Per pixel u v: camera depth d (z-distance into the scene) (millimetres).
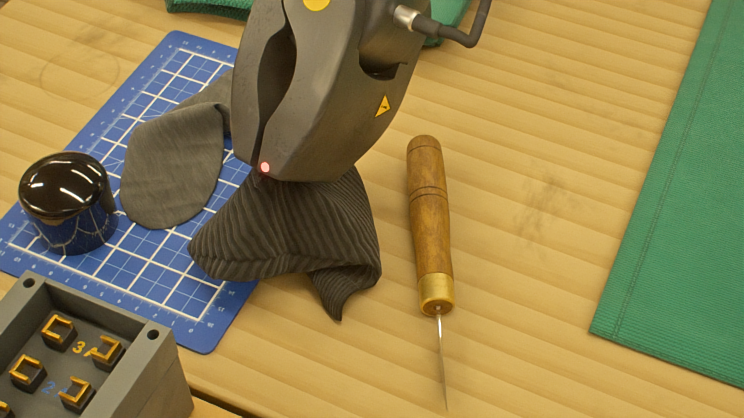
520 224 627
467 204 638
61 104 702
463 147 670
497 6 767
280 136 513
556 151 667
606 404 544
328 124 508
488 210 634
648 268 597
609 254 610
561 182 649
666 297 584
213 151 661
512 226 626
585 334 573
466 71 719
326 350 568
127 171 653
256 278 553
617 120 685
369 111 535
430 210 603
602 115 689
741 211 626
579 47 735
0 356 470
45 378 474
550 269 604
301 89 501
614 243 616
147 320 469
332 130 516
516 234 621
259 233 550
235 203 553
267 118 525
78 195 583
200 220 628
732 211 626
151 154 660
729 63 714
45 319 496
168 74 717
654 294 585
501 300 589
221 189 644
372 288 596
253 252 550
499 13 761
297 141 508
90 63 730
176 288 594
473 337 573
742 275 593
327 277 581
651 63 723
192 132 659
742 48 725
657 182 641
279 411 543
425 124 685
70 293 480
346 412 542
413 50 540
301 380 556
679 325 571
